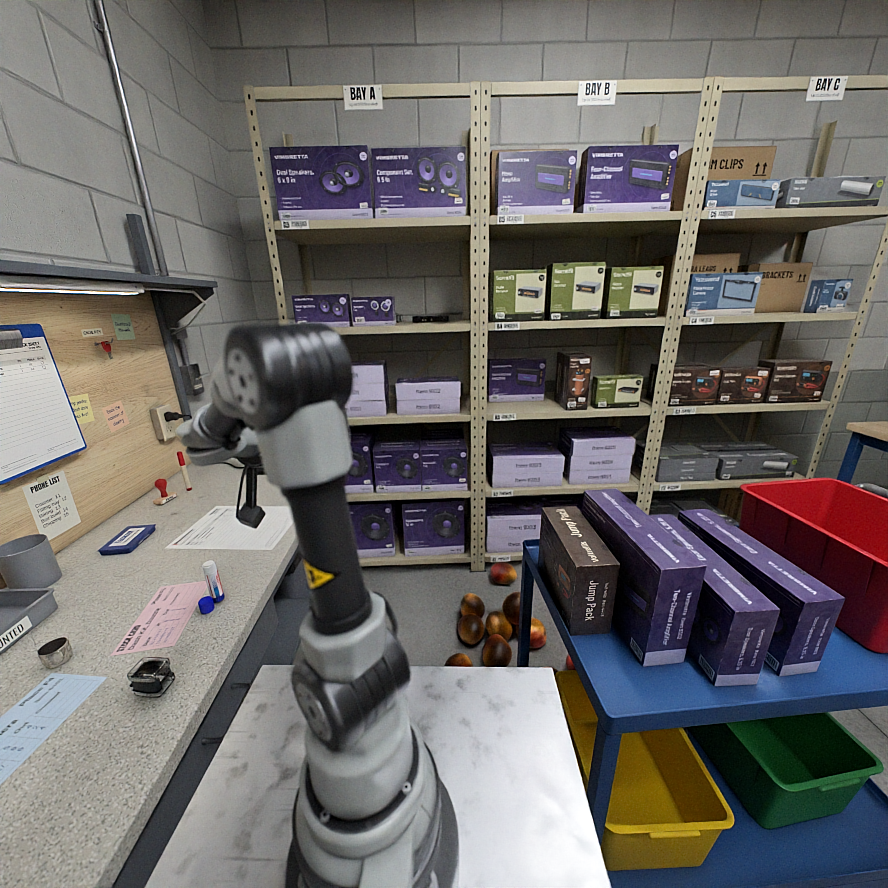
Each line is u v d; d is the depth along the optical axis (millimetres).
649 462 2056
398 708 346
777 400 1990
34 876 412
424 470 2061
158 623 741
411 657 1724
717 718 668
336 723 281
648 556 722
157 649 685
